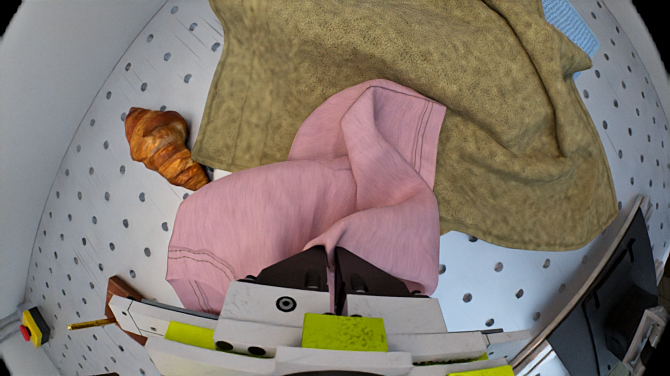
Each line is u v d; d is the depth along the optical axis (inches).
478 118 9.75
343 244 7.58
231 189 8.55
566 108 8.62
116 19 10.65
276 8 9.13
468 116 10.17
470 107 9.54
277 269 5.66
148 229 13.66
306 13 8.83
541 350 11.02
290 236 8.35
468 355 4.06
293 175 8.82
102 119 13.51
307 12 8.82
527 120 9.49
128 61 13.06
